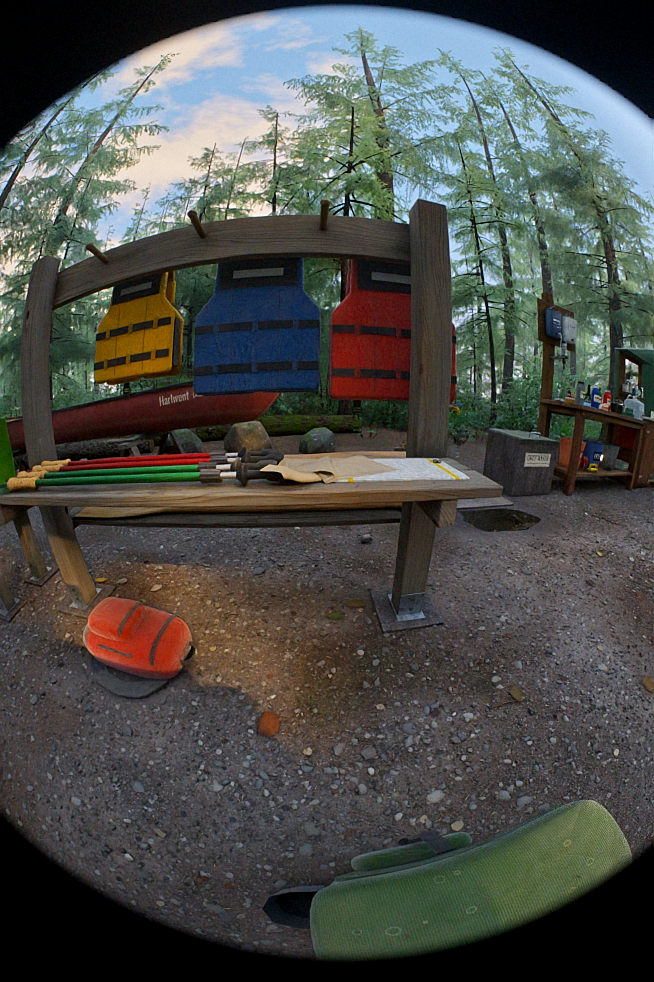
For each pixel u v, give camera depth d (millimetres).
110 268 557
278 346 773
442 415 751
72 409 1746
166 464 598
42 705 348
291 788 389
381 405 6197
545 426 2360
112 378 711
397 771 435
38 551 872
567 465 2231
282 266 712
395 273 753
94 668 555
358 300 766
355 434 4592
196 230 545
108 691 513
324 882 160
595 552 1233
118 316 664
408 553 872
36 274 414
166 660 606
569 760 332
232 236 602
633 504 1882
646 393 2643
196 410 2108
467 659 750
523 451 1985
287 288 733
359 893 51
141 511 891
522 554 1308
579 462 2182
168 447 2804
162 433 2490
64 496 442
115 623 602
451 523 565
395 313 787
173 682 618
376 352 810
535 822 85
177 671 636
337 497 514
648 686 407
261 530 1562
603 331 21228
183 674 654
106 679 538
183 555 1263
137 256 566
